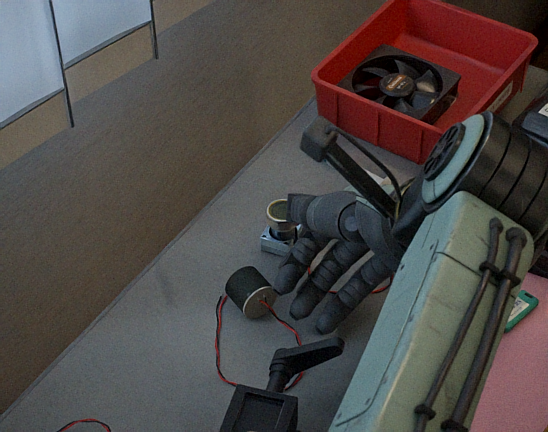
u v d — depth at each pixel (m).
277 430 0.811
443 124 1.139
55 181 1.163
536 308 0.968
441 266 0.654
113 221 1.284
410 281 0.674
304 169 1.104
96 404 0.919
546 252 0.978
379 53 1.178
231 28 1.343
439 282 0.649
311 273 0.968
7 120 0.948
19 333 1.210
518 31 1.156
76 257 1.248
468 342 0.642
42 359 1.267
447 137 0.726
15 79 0.937
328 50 1.585
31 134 0.972
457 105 1.158
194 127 1.357
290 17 1.456
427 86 1.156
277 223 0.999
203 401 0.919
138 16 1.030
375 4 1.660
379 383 0.623
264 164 1.110
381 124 1.095
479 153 0.690
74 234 1.228
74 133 1.160
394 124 1.085
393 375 0.619
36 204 1.151
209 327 0.971
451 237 0.663
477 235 0.669
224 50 1.349
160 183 1.339
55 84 0.970
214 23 1.307
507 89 1.128
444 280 0.651
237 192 1.084
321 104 1.128
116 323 0.976
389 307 0.683
